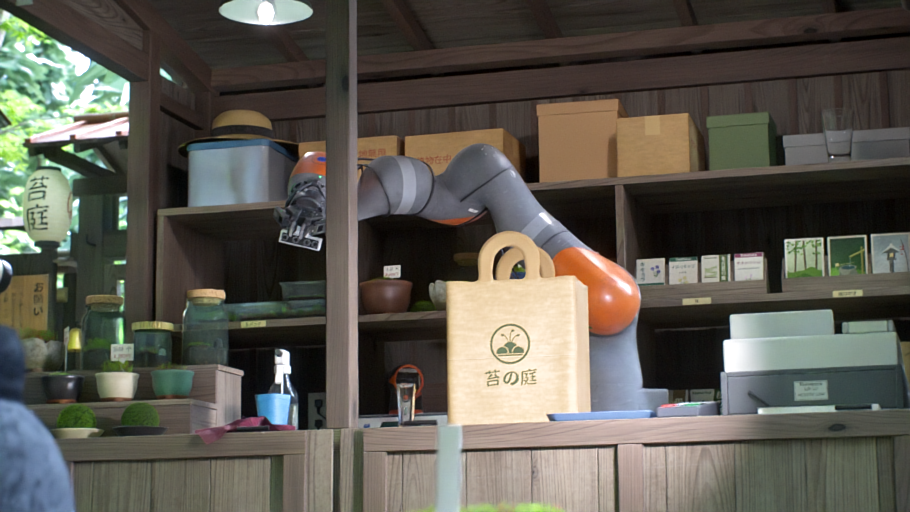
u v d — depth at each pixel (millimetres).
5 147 8805
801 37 5382
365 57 5729
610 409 4122
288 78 5779
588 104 5238
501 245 3796
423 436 3434
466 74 5871
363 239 5428
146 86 5401
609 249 5459
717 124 5179
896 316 5142
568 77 5548
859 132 5078
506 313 3770
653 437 3318
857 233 5272
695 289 4927
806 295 4803
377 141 5366
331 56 3632
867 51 5318
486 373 3759
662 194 5127
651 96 5501
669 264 4987
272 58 5895
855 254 4861
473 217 4361
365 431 3466
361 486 3459
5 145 8936
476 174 4262
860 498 3210
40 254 7896
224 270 5780
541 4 5390
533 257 3776
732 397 3437
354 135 3625
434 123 5672
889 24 5299
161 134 5579
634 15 5527
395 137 5353
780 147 5372
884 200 5266
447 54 5655
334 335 3536
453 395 3765
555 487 3359
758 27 5406
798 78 5387
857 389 3379
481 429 3406
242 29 5705
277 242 5748
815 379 3402
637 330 5068
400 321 5114
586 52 5530
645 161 5049
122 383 3833
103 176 8008
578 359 3753
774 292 5308
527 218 4254
